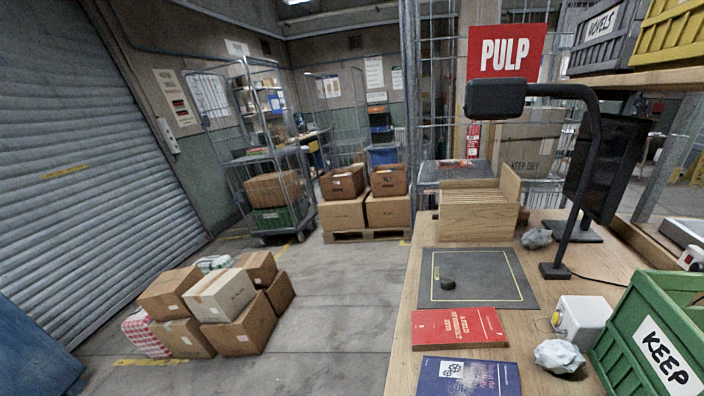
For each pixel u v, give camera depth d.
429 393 0.489
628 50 0.490
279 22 4.768
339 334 2.047
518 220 1.032
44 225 1.942
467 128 2.809
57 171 1.977
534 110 0.987
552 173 1.245
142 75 2.574
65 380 1.751
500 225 0.906
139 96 2.508
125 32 2.320
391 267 2.715
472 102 0.472
